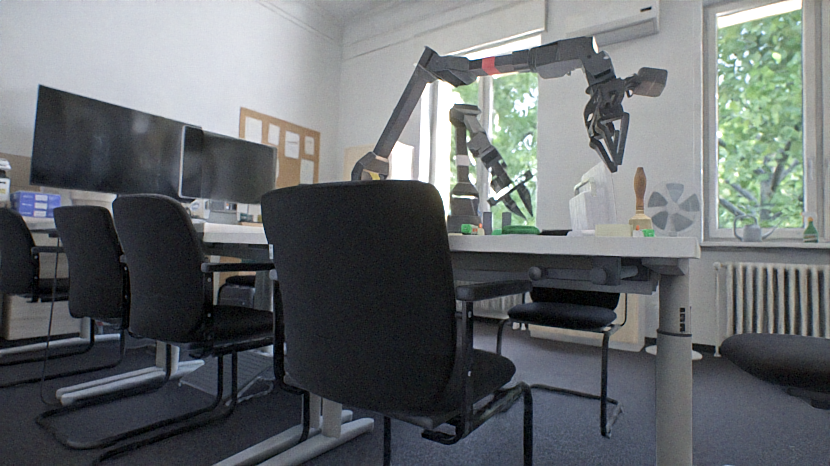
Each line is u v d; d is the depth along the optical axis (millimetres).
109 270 1544
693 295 3472
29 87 3290
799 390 950
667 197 3623
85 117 3228
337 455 1507
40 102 3011
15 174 3205
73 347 2811
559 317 1823
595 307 2050
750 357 1076
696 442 1715
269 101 5094
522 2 4390
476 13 4834
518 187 1241
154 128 3629
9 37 3201
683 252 548
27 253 2104
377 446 1590
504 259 1197
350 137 5894
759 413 2070
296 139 5410
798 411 2119
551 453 1580
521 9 4400
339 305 808
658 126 3694
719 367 2933
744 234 3329
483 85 4989
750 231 3290
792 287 3012
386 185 710
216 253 2346
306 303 872
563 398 2197
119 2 3793
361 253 753
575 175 4087
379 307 766
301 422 1630
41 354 2644
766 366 1006
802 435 1827
